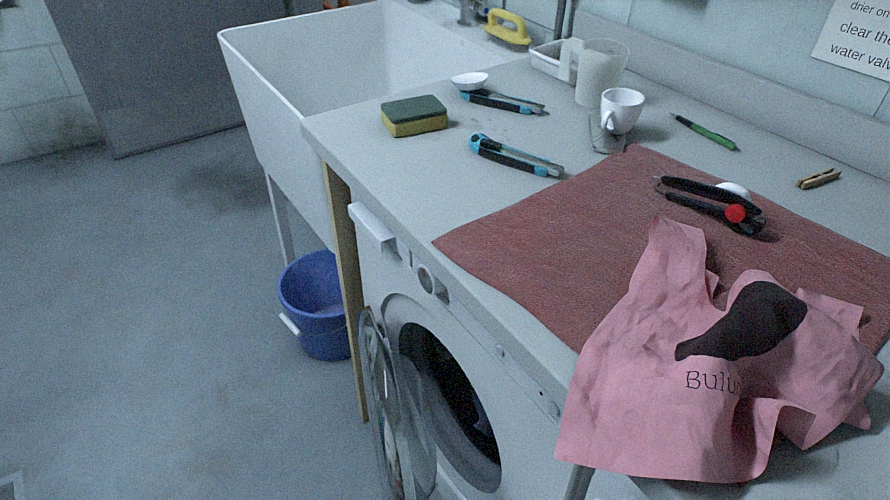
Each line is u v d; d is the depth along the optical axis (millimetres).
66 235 2142
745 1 899
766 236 712
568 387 540
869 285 646
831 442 499
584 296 630
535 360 571
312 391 1612
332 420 1541
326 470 1432
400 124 890
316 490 1393
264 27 1421
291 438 1499
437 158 856
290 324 1611
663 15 1025
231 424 1531
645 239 707
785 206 765
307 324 1575
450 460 1157
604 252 687
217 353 1715
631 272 660
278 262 2031
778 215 744
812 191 792
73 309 1853
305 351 1711
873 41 776
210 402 1584
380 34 1603
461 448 1170
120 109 2442
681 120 938
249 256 2055
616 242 701
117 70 2360
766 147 883
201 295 1903
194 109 2621
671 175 816
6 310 1848
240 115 2763
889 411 524
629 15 1084
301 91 1556
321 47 1527
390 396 826
